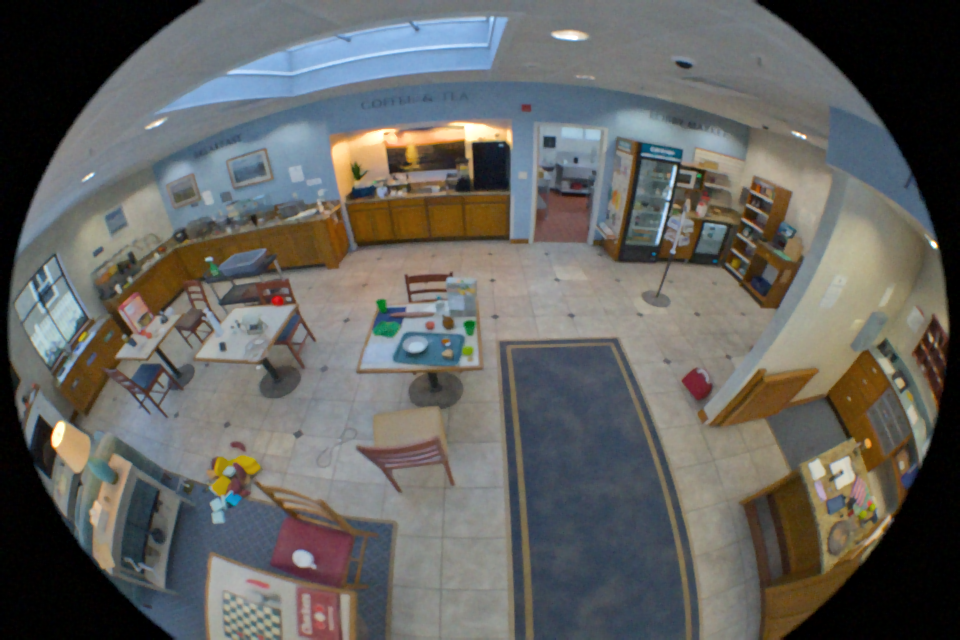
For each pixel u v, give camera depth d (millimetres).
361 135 4175
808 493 973
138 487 1314
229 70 725
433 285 4020
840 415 1908
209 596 663
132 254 3182
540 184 5439
